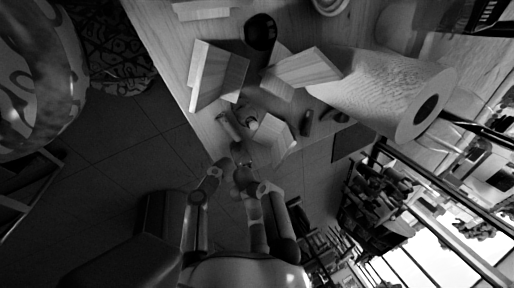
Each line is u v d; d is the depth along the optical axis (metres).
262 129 0.386
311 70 0.241
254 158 0.450
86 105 0.878
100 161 1.106
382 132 0.232
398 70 0.195
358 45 0.357
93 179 1.160
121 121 1.017
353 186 2.938
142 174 1.313
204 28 0.237
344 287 5.724
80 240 1.453
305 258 2.437
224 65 0.234
